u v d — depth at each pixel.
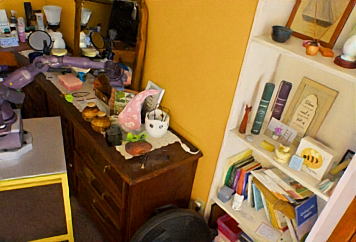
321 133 1.508
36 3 3.052
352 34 1.228
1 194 2.365
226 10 1.412
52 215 2.258
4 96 1.063
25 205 2.305
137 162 1.667
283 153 1.422
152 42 1.915
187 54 1.699
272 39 1.312
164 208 1.788
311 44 1.194
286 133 1.542
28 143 1.685
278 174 1.645
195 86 1.723
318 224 1.350
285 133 1.546
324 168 1.330
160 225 1.739
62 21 2.908
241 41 1.396
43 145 1.755
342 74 1.099
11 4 2.929
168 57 1.835
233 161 1.798
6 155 1.616
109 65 1.414
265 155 1.477
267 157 1.469
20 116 1.677
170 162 1.696
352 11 1.255
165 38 1.807
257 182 1.698
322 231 1.428
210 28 1.517
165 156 1.715
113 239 2.036
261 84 1.581
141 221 1.828
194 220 1.757
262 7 1.280
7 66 2.964
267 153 1.490
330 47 1.290
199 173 1.924
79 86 2.244
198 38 1.600
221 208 2.019
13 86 1.484
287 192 1.589
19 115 1.671
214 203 1.963
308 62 1.184
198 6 1.537
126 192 1.680
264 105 1.506
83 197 2.299
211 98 1.652
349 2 1.221
